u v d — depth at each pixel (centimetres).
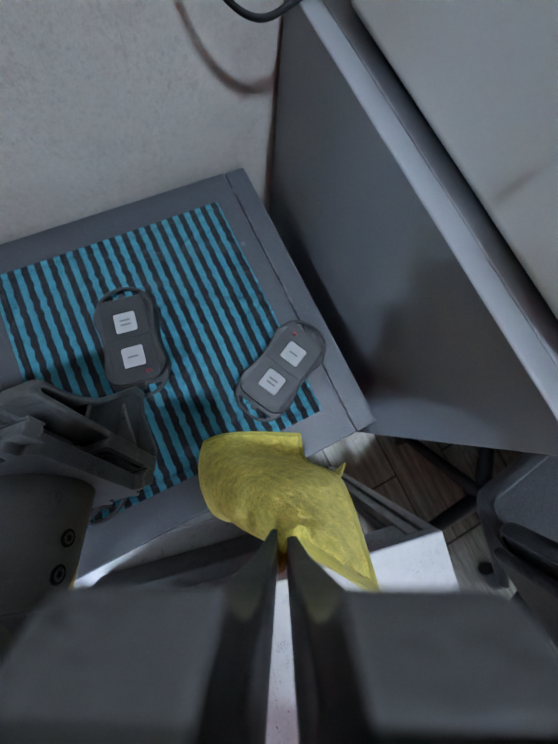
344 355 45.2
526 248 17.9
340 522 14.9
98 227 33.3
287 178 37.4
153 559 63.0
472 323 20.6
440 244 20.2
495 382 20.9
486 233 20.0
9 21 19.1
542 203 16.2
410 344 28.3
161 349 29.1
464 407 25.0
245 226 35.2
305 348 30.5
